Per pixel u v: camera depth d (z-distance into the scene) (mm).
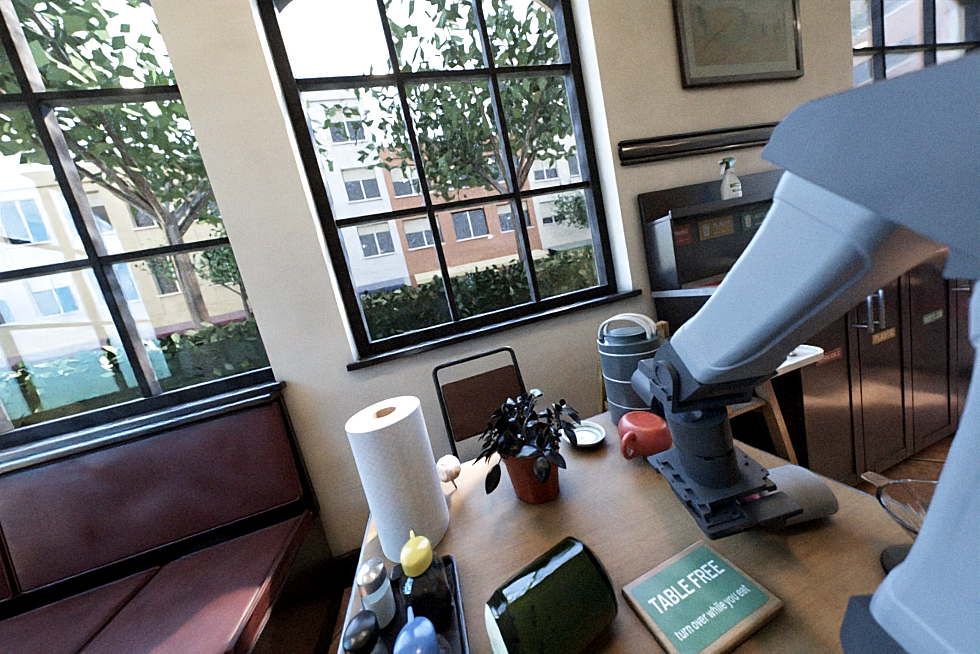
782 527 322
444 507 462
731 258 1424
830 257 133
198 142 916
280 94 999
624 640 273
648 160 1290
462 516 474
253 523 1009
